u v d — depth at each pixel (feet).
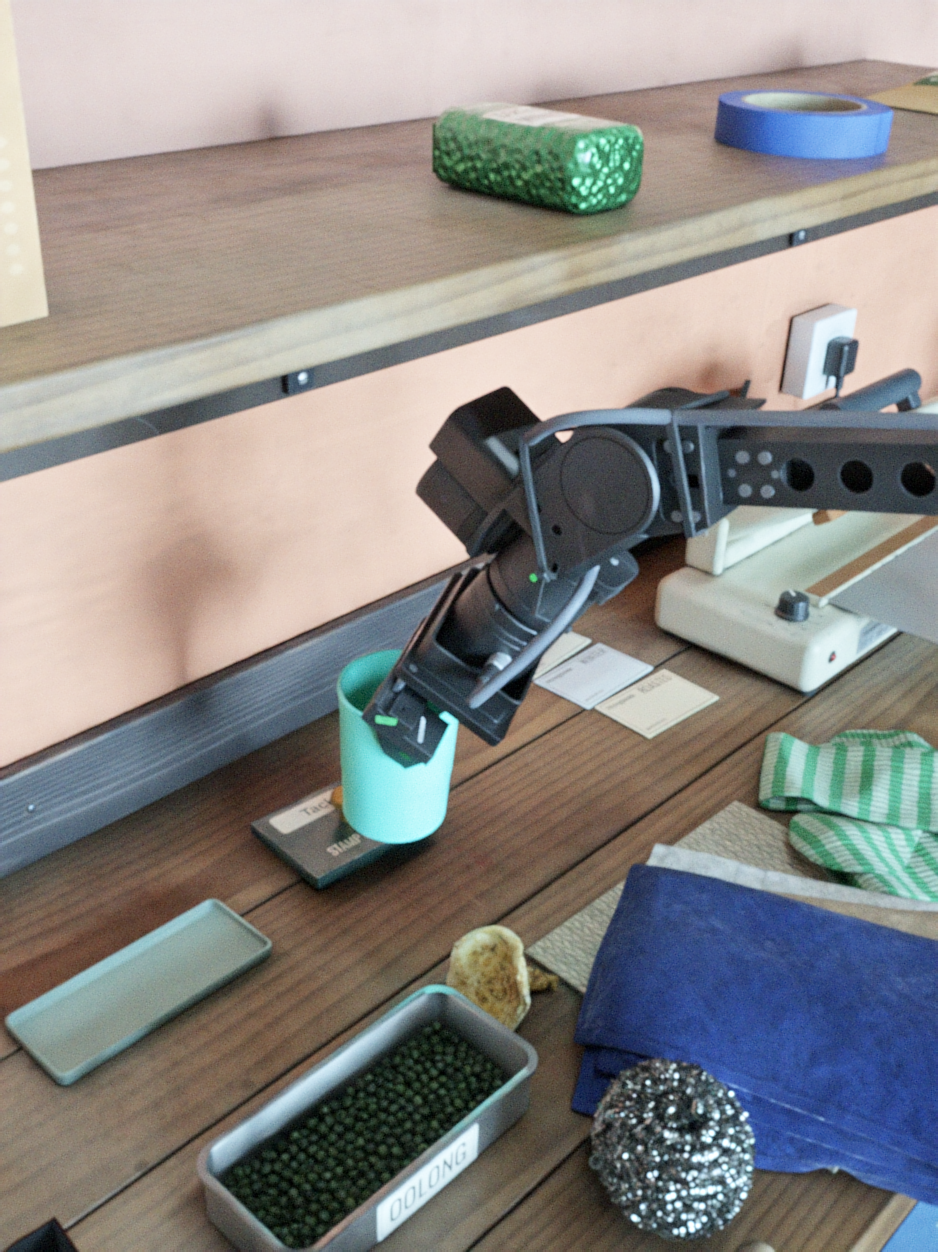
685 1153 2.086
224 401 2.952
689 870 2.816
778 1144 2.319
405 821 2.703
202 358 1.637
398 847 3.049
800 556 4.012
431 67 3.043
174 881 2.932
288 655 3.322
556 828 3.143
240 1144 2.225
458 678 2.408
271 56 2.720
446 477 2.339
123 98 2.514
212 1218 2.178
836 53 4.263
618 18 3.447
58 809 2.956
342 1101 2.376
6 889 2.889
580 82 3.428
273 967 2.717
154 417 2.830
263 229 2.100
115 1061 2.492
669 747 3.450
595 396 3.973
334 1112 2.369
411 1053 2.477
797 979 2.444
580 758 3.393
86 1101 2.410
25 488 2.662
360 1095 2.390
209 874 2.956
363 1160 2.272
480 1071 2.446
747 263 4.325
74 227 2.067
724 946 2.509
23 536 2.699
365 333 1.823
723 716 3.587
